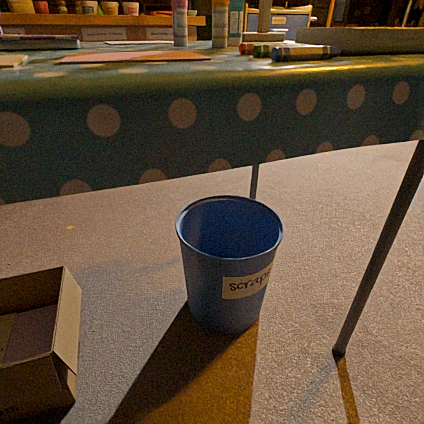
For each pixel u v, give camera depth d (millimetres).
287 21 2032
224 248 934
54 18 1447
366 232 1204
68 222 1263
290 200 1428
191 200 1426
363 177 1650
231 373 711
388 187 1547
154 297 911
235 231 896
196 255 653
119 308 875
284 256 1077
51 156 201
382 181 1607
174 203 1401
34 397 568
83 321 836
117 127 208
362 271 1011
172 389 679
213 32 475
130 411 640
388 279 979
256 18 1945
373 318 847
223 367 723
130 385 687
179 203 1401
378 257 571
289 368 722
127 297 911
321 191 1507
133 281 969
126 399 661
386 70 281
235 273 646
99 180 219
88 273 1000
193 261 675
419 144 457
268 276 728
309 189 1526
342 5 8033
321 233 1198
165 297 911
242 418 629
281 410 642
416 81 296
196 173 243
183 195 1469
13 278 720
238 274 649
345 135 291
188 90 218
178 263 1043
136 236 1179
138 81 206
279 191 1507
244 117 242
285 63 272
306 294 923
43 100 187
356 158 1892
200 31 7433
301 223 1259
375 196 1463
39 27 1477
